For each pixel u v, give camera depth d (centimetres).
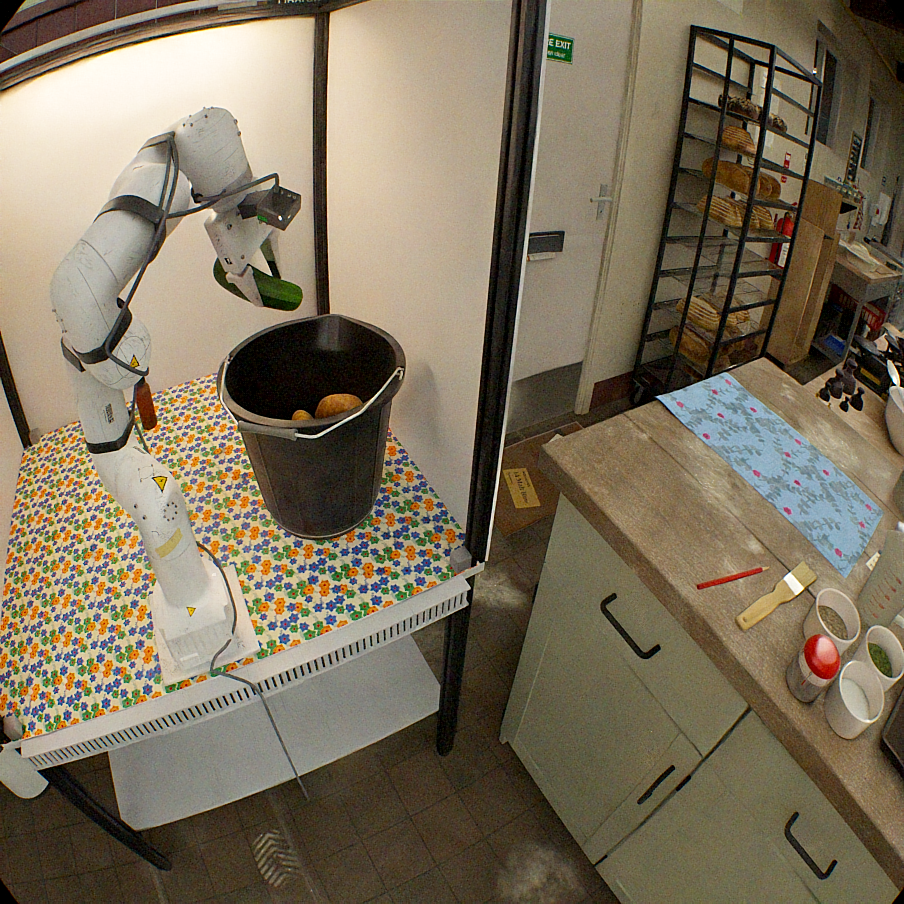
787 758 53.6
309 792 127.8
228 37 89.8
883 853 35.3
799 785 51.6
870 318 370.6
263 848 113.0
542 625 104.2
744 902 62.3
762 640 59.5
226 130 50.5
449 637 108.7
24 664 64.6
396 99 81.2
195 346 127.0
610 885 102.1
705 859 71.3
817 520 76.8
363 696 128.9
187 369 128.7
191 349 126.7
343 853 115.9
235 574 86.2
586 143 188.8
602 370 263.8
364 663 136.2
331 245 128.4
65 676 65.7
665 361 282.3
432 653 166.4
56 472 100.4
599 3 154.1
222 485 103.3
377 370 98.8
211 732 114.6
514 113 53.4
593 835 104.4
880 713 44.2
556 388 255.2
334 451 81.5
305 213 125.7
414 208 85.7
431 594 89.0
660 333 265.1
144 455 64.0
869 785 41.4
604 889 110.4
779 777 54.9
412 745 142.4
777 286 319.4
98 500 95.9
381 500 104.1
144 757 104.9
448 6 61.0
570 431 258.4
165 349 122.2
